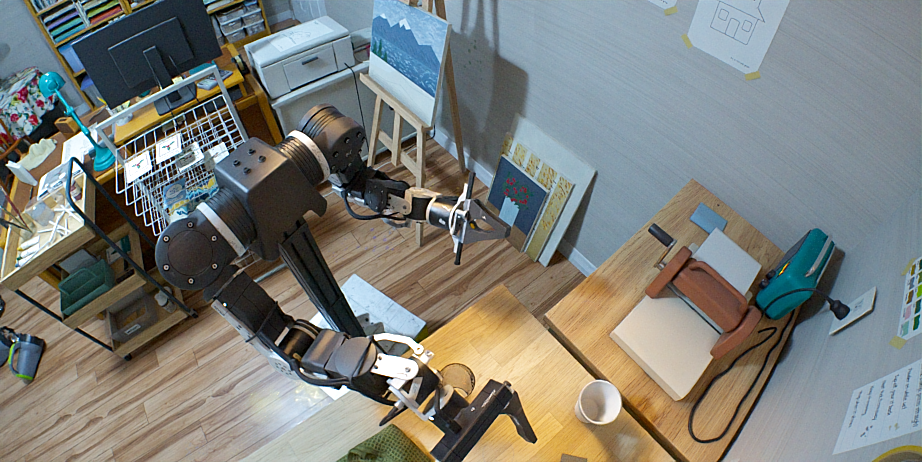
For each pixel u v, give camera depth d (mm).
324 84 1681
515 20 1361
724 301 658
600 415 642
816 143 726
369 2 2194
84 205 989
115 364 1396
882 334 411
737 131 901
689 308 750
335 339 526
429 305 1718
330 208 2050
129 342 1335
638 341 705
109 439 1177
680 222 957
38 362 1316
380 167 2256
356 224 1987
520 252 1900
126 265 1250
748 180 939
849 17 530
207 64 1663
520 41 1403
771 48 714
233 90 1430
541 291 1778
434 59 1256
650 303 758
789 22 646
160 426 1261
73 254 1159
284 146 565
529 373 710
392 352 1107
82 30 2160
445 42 1187
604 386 628
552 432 639
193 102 1321
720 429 625
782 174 842
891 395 307
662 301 761
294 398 1417
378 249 1895
